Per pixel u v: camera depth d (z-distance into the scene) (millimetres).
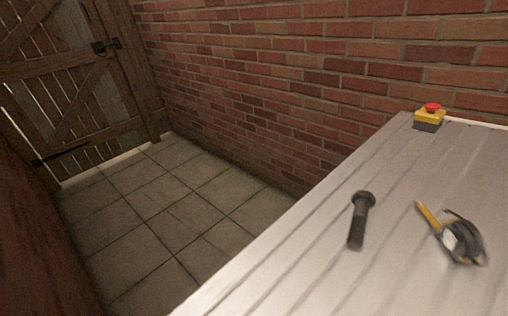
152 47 2471
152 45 2451
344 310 435
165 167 2553
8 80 1989
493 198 588
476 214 572
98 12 2225
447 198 605
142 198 2203
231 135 2207
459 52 867
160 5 2020
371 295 449
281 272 505
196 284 1496
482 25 800
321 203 650
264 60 1514
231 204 2004
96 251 1793
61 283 1055
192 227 1861
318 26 1173
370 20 1009
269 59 1482
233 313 454
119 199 2232
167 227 1892
